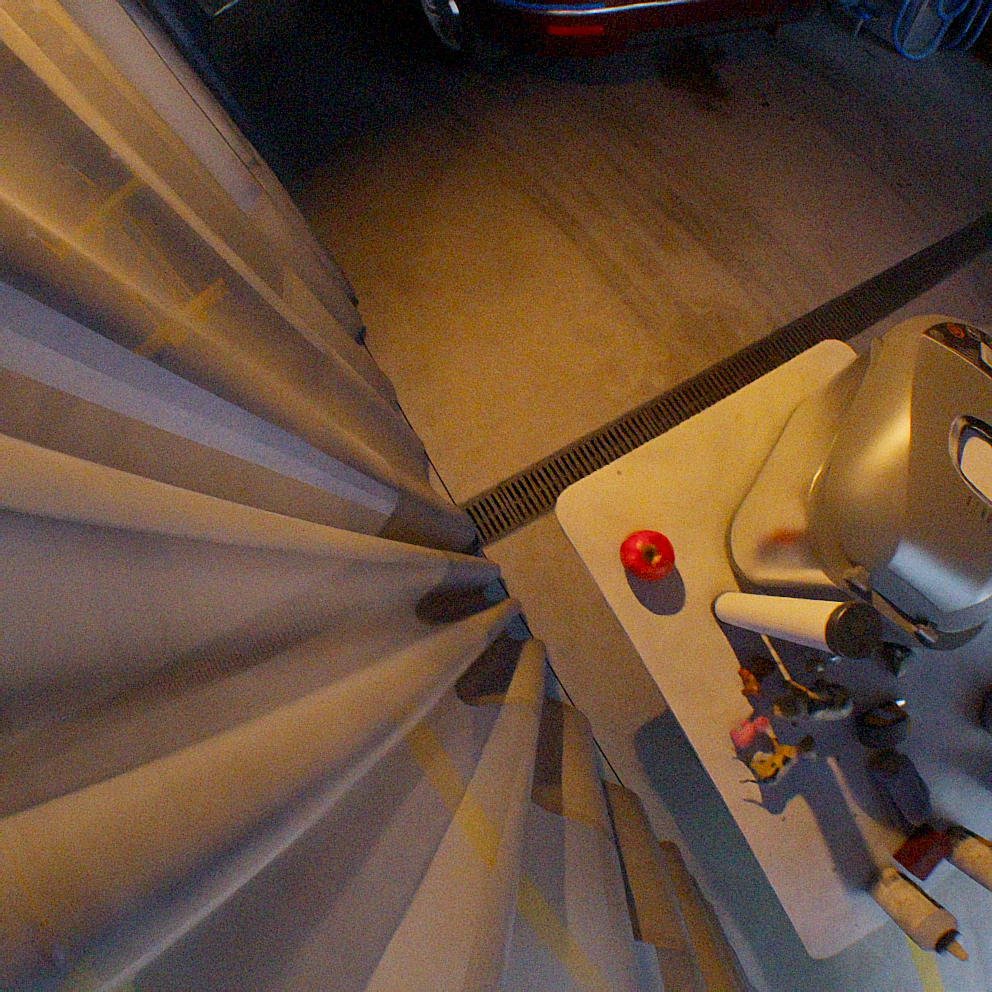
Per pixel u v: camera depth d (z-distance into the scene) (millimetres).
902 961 797
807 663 503
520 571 1343
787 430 532
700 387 1369
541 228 1564
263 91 2101
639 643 574
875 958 833
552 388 1436
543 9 1123
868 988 793
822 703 458
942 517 262
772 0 1106
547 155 1640
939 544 263
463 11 1388
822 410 436
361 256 1655
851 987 815
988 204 1309
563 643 1284
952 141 1398
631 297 1459
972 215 1315
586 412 1405
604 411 1398
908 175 1399
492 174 1654
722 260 1440
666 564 536
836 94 1540
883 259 1349
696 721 541
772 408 605
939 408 279
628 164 1579
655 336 1421
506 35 1358
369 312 1593
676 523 597
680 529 595
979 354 295
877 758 480
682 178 1533
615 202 1547
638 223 1514
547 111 1702
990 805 410
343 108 1912
